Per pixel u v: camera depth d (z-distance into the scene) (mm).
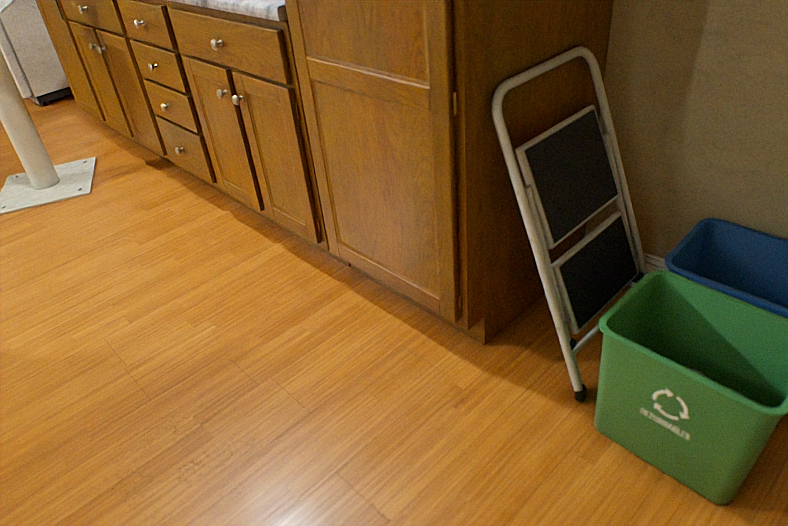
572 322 1461
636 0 1462
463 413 1519
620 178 1580
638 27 1490
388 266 1726
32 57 3765
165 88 2323
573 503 1288
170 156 2646
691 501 1265
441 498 1327
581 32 1449
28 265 2298
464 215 1394
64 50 3125
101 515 1362
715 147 1489
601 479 1329
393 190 1531
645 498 1281
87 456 1507
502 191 1465
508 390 1569
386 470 1399
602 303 1530
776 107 1343
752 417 1069
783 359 1245
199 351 1801
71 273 2223
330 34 1420
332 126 1599
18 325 1986
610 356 1271
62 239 2442
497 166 1406
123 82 2669
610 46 1568
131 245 2353
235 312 1943
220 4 1708
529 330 1751
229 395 1641
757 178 1448
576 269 1462
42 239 2458
